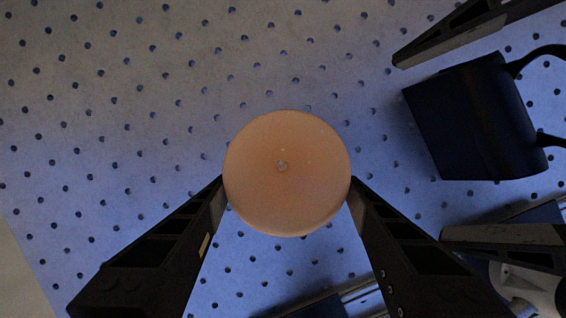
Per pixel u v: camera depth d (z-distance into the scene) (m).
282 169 0.105
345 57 0.406
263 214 0.114
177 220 0.094
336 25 0.404
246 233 0.425
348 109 0.411
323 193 0.112
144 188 0.422
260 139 0.119
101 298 0.060
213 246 0.429
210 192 0.113
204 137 0.415
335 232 0.424
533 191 0.418
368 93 0.409
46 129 0.416
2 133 0.417
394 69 0.406
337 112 0.411
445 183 0.418
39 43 0.407
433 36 0.086
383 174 0.417
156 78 0.410
